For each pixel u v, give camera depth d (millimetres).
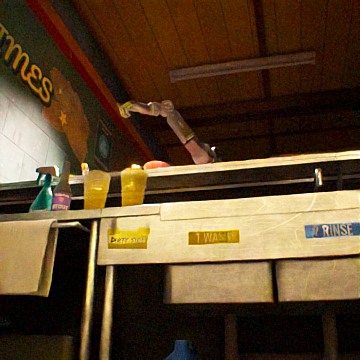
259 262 974
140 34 3145
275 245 957
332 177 1422
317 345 1285
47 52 2460
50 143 2427
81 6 2884
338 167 1371
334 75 3536
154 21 3017
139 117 4110
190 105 4035
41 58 2389
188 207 1051
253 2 2797
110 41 3221
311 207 970
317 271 931
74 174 2691
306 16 2921
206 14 2942
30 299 1608
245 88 3758
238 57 3368
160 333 1428
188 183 1524
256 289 950
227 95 3867
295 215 974
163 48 3289
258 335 1345
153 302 1481
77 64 2850
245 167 1397
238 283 966
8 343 1069
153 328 1442
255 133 4505
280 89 3755
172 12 2931
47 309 1572
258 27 3017
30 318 1574
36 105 2306
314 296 910
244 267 978
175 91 3827
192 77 3468
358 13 2864
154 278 1517
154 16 2970
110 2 2850
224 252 981
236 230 995
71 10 2808
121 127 3600
